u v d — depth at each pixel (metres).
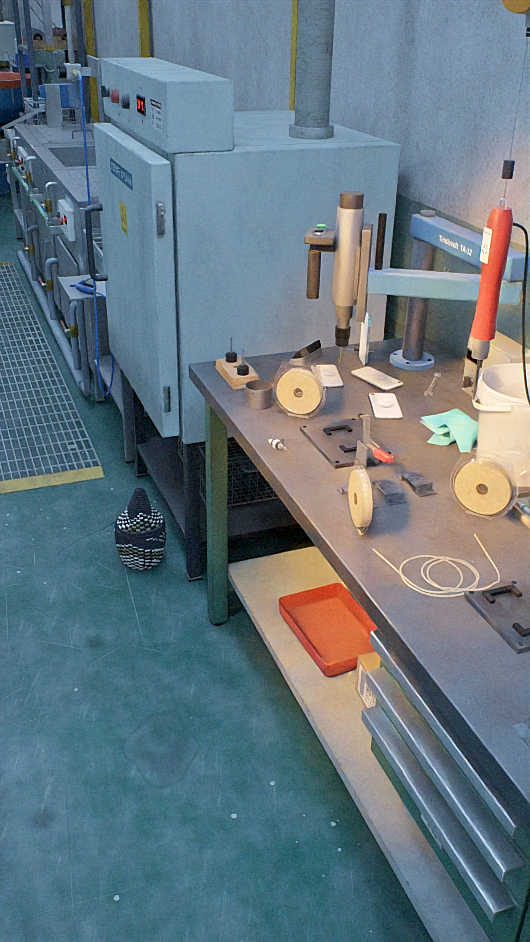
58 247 4.442
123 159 2.470
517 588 1.428
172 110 2.144
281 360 2.338
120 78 2.541
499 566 1.516
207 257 2.354
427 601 1.424
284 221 2.385
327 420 2.017
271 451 1.876
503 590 1.423
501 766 1.124
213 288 2.402
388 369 2.298
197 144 2.204
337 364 2.321
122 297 2.801
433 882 1.693
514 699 1.230
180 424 2.601
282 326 2.535
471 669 1.283
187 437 2.595
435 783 1.313
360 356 2.351
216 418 2.321
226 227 2.334
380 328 2.661
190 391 2.526
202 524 2.899
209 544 2.538
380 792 1.881
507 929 1.245
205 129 2.194
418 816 1.469
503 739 1.164
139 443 3.400
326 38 2.346
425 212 2.136
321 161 2.343
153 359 2.512
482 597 1.417
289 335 2.558
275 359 2.344
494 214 1.254
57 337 4.574
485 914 1.300
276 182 2.325
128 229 2.554
